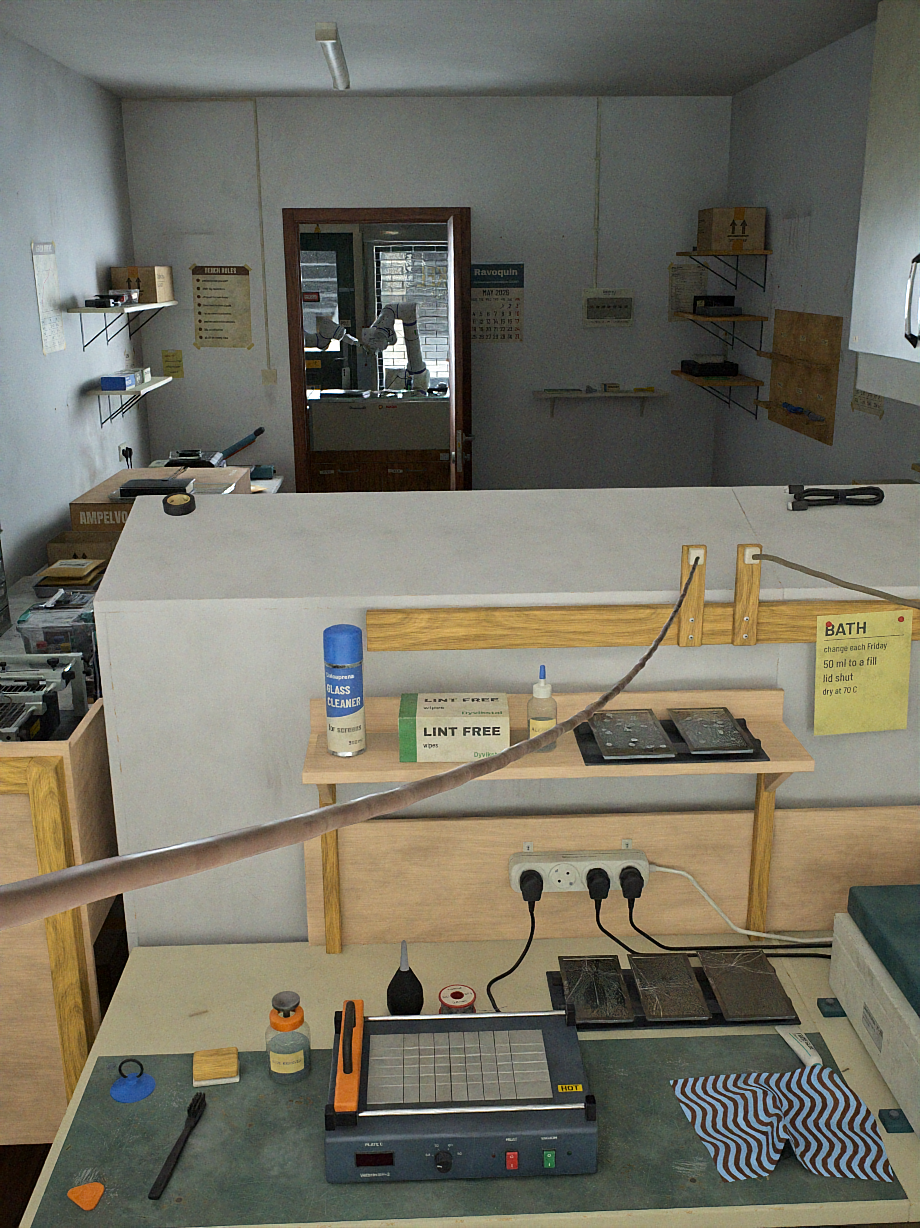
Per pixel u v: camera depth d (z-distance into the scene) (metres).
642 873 1.854
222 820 1.902
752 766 1.682
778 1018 1.685
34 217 4.489
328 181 6.033
